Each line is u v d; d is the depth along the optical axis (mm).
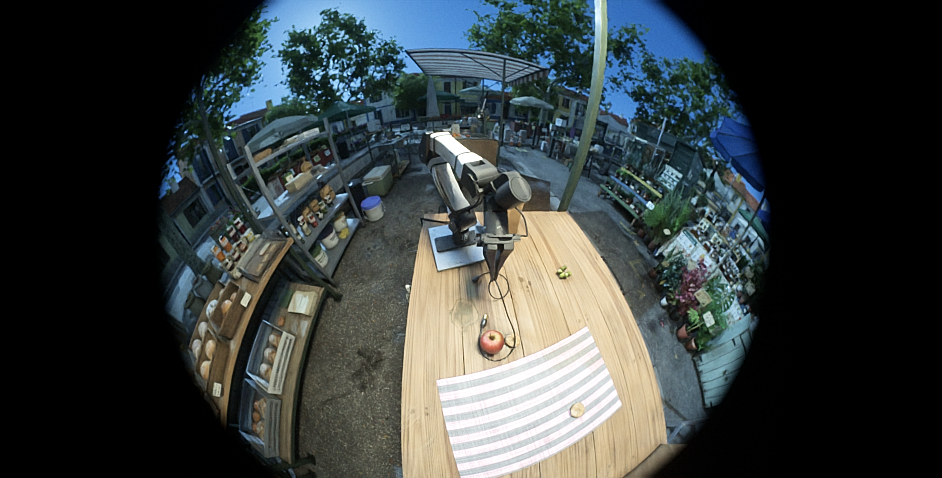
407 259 1649
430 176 3240
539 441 154
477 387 280
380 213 2155
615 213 2370
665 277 1091
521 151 5081
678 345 528
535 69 1407
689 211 930
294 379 460
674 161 2660
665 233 1253
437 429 198
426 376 299
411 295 470
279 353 486
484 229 355
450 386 282
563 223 732
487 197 358
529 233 679
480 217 759
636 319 957
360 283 1402
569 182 710
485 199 363
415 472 99
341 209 2252
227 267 351
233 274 388
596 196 2831
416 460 127
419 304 449
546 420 194
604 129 4831
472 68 1834
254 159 453
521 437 171
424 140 438
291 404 314
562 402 220
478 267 552
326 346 892
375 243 1816
